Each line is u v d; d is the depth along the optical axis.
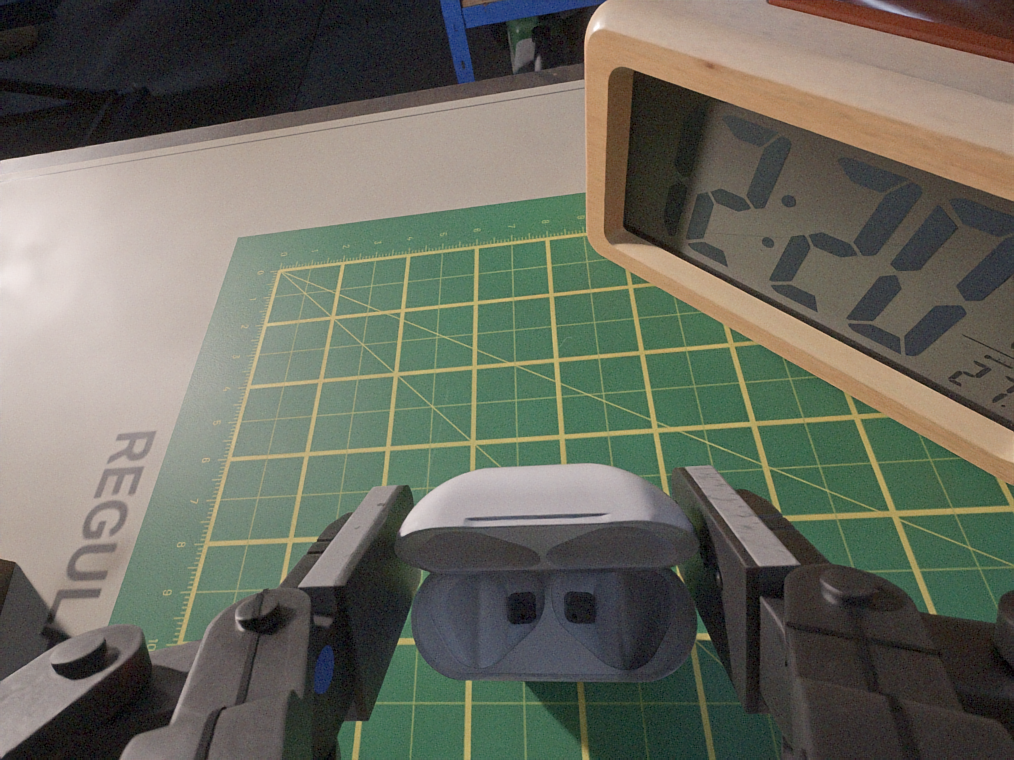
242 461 0.157
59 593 0.148
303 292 0.189
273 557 0.141
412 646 0.124
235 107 1.818
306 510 0.146
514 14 1.030
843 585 0.056
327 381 0.167
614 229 0.161
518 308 0.170
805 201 0.114
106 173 0.254
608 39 0.113
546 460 0.142
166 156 0.253
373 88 1.738
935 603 0.112
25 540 0.159
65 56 2.257
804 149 0.107
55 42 2.349
